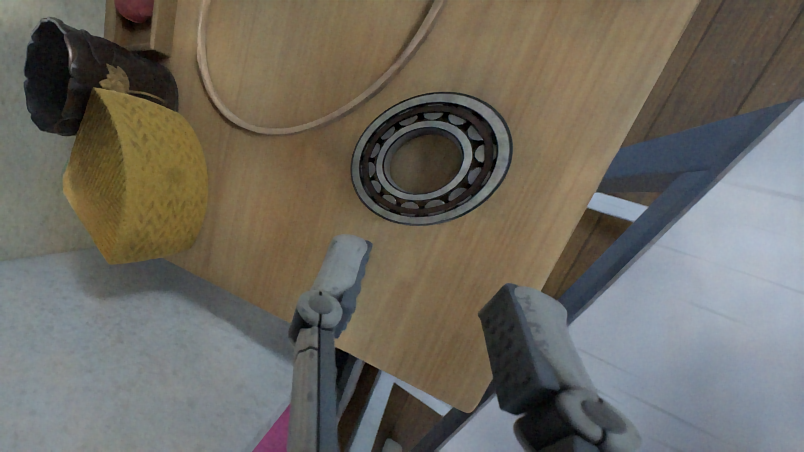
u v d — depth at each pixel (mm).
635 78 134
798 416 146
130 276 385
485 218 170
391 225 199
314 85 220
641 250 170
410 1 180
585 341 186
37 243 398
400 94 188
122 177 217
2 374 207
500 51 159
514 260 164
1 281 321
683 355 165
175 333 285
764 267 147
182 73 298
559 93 148
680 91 571
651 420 174
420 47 179
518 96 157
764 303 148
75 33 228
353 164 189
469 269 177
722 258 154
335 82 211
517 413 75
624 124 137
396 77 189
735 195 150
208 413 205
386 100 193
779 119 141
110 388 211
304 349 77
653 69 131
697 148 181
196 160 276
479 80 165
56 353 234
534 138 155
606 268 192
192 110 295
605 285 180
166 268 430
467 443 230
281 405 224
